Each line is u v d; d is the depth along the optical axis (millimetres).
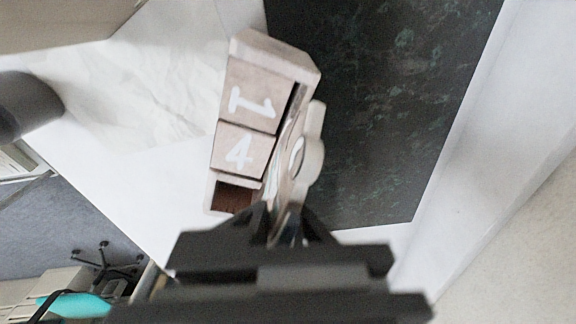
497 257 285
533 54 194
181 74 219
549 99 186
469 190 286
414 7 194
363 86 238
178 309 63
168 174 302
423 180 340
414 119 268
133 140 264
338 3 189
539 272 235
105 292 2199
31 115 199
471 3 195
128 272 2252
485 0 194
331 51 213
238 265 73
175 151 279
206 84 227
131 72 215
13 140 193
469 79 240
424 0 191
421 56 221
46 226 1705
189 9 186
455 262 331
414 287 473
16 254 1922
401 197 363
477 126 262
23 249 1880
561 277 215
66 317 1755
